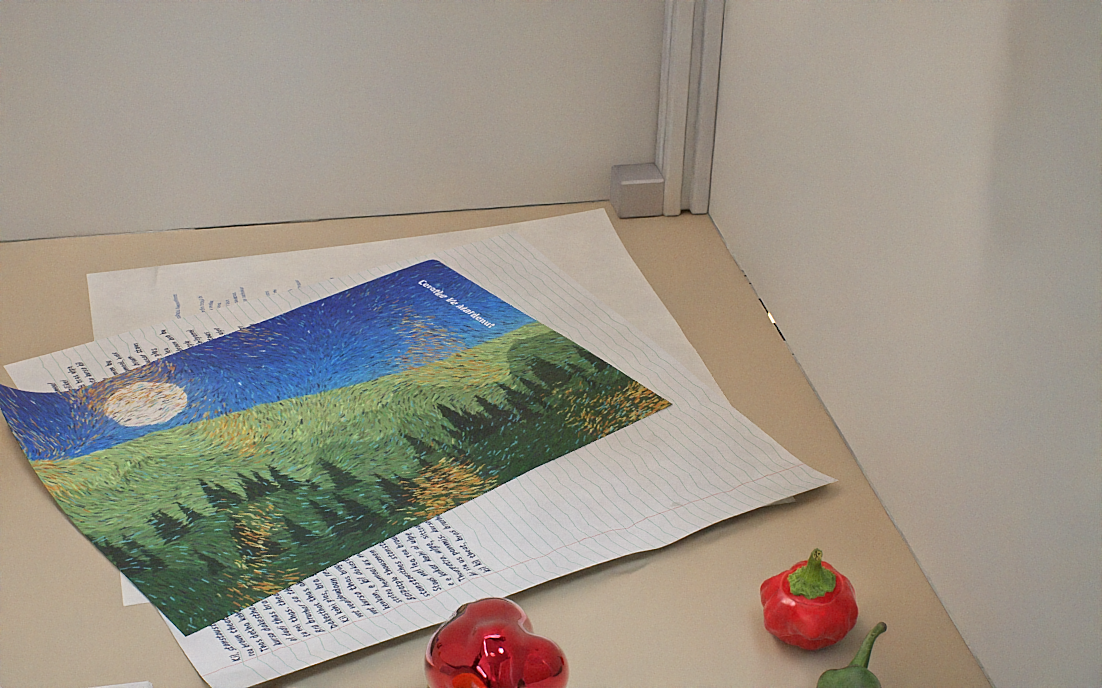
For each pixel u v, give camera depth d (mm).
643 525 826
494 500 843
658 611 776
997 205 696
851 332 874
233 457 868
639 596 785
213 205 1079
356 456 872
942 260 755
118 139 1045
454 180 1102
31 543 810
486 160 1099
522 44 1062
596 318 995
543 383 933
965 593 760
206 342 964
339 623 762
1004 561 718
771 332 989
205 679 726
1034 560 690
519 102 1082
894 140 797
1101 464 629
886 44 797
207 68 1032
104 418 897
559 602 780
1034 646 696
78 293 1012
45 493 843
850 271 869
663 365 952
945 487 772
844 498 853
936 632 768
